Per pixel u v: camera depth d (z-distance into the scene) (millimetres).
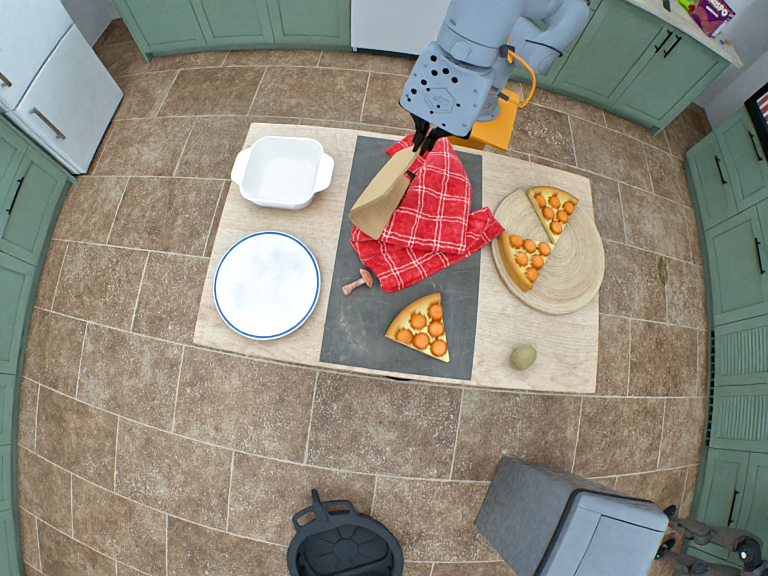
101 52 1970
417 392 1496
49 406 1405
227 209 715
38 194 1399
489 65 357
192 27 1645
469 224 691
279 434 1442
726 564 881
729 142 1339
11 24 793
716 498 1145
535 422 1471
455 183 694
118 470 1360
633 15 1128
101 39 1951
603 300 1605
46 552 1193
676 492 1365
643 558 586
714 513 1117
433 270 687
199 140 1752
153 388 1462
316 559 1312
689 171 1784
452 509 1380
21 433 1353
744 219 1273
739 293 1310
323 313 673
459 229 666
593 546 700
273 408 1466
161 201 1667
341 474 1411
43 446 1350
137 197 1672
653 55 1293
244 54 1908
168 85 1854
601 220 1706
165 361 1492
